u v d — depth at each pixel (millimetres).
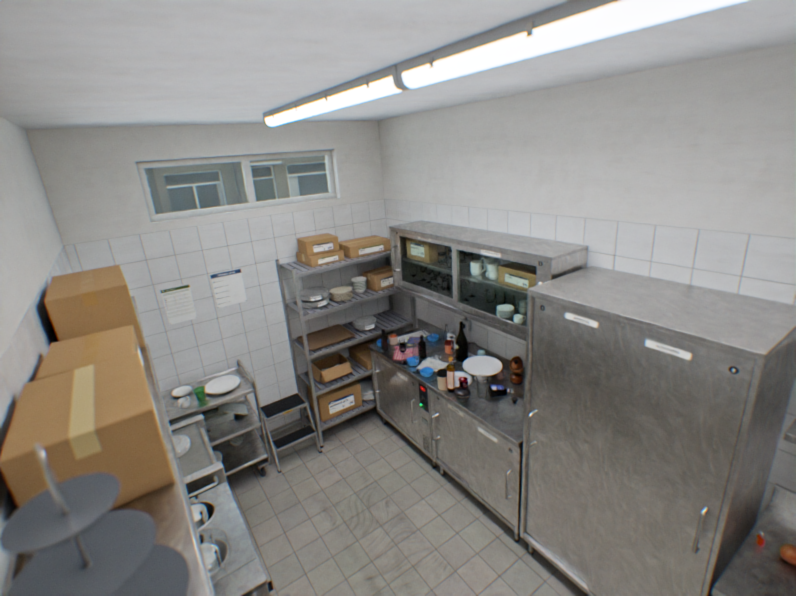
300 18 911
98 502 671
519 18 1027
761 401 1523
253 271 3623
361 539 2964
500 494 2810
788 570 1677
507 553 2786
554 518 2467
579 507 2284
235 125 3283
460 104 3043
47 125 2476
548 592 2525
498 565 2710
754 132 1742
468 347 3641
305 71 1479
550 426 2320
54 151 2696
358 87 1692
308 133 3633
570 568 2455
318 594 2610
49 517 648
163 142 3031
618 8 841
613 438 1974
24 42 929
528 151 2684
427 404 3313
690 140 1938
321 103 1991
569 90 2362
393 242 3648
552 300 2073
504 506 2805
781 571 1675
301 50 1185
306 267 3553
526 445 2488
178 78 1437
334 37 1078
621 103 2149
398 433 4052
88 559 688
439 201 3531
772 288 1815
